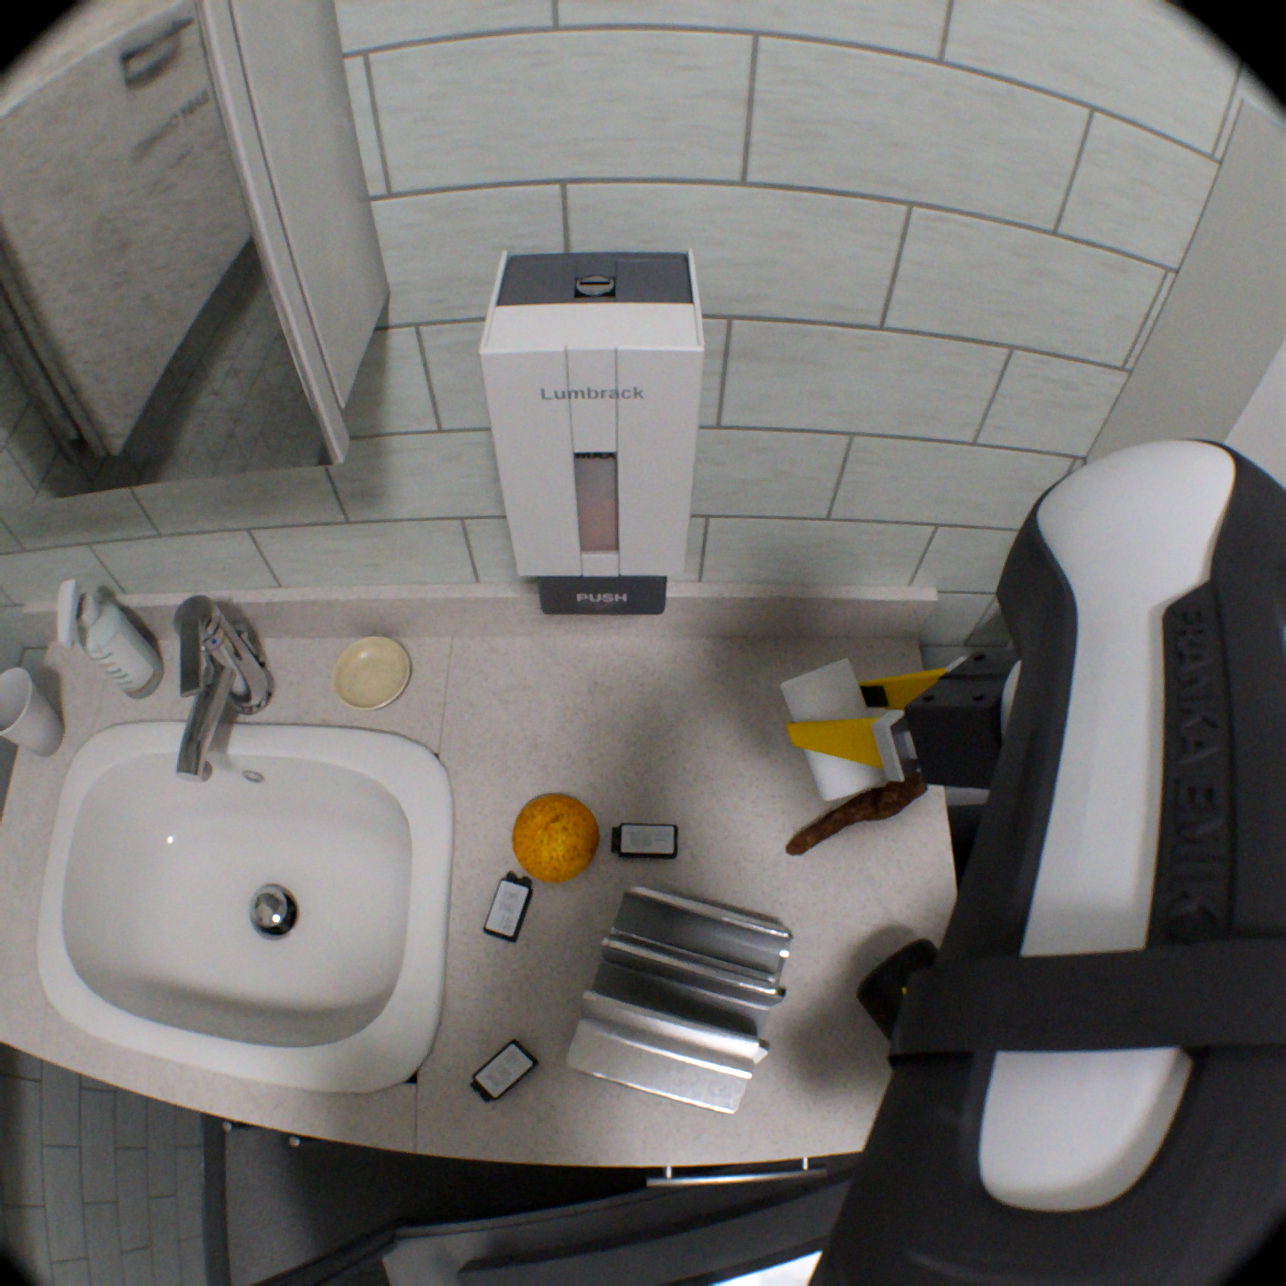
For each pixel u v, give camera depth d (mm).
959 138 334
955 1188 65
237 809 793
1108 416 509
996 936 93
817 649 766
